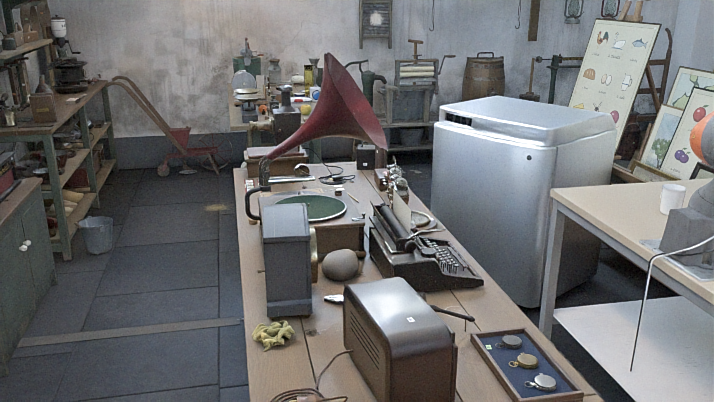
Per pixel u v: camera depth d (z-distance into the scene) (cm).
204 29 541.3
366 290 142.0
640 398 218.9
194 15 535.9
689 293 182.7
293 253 161.1
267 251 159.9
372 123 215.7
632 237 209.6
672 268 187.9
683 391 222.7
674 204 225.8
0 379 268.5
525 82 618.8
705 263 185.8
